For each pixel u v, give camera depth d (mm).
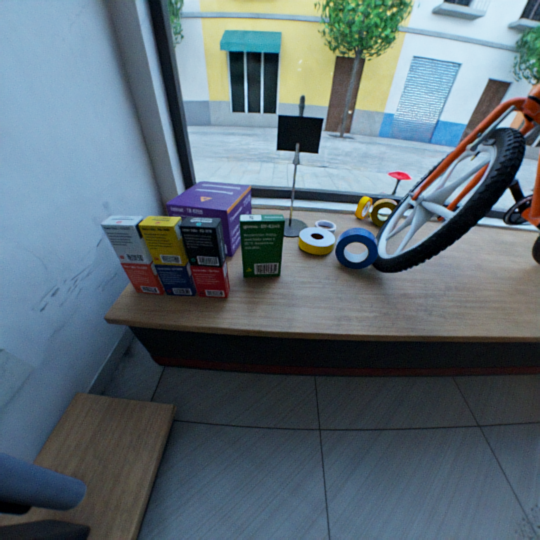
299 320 543
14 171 403
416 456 585
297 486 531
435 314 573
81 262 599
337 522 476
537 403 695
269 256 611
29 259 450
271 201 1085
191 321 524
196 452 580
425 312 578
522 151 352
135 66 683
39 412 474
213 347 647
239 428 636
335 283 657
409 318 560
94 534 366
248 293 608
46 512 381
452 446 602
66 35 466
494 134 435
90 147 592
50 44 434
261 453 588
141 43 640
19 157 409
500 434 623
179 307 556
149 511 473
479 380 768
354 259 707
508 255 850
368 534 459
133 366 766
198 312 547
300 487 530
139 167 840
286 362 699
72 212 556
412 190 757
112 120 663
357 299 608
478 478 537
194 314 541
